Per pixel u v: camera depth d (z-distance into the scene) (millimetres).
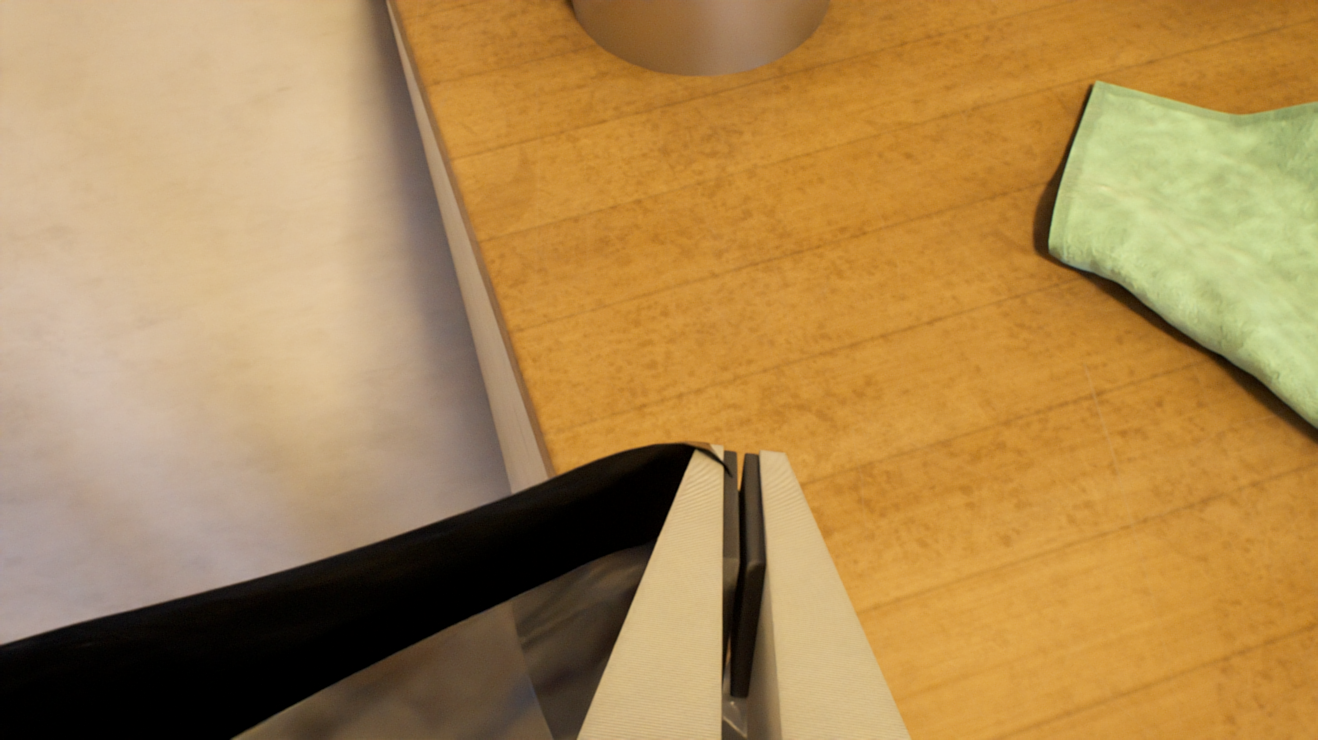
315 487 890
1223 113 408
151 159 600
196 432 790
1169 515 323
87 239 628
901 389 350
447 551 172
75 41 534
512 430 562
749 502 135
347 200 665
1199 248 359
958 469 334
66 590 893
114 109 569
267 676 215
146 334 700
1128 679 297
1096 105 412
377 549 153
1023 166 401
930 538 321
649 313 370
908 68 432
